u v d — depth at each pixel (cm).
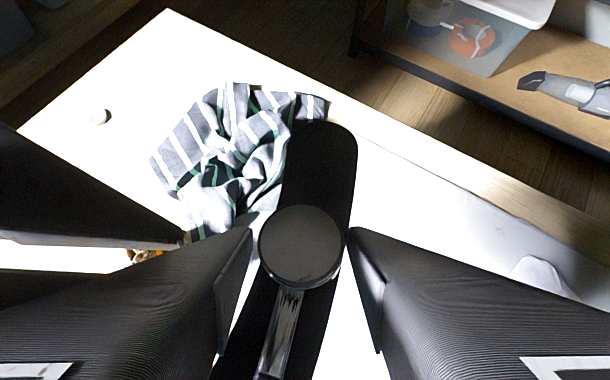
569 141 134.1
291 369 8.1
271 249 8.1
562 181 134.8
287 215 8.5
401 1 161.6
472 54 144.9
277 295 8.4
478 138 142.3
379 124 45.1
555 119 134.2
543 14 113.7
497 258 37.4
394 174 41.5
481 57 147.5
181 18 52.5
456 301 5.3
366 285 7.4
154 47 49.7
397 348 5.4
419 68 144.9
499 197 41.1
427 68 143.5
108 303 5.2
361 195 40.1
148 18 166.2
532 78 134.9
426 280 6.2
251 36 163.4
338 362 32.4
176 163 41.1
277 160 38.6
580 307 5.1
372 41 149.3
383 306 6.3
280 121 38.1
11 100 142.2
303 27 167.4
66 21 135.3
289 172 10.6
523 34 154.7
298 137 11.2
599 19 149.5
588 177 136.0
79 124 43.4
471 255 37.5
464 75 142.6
